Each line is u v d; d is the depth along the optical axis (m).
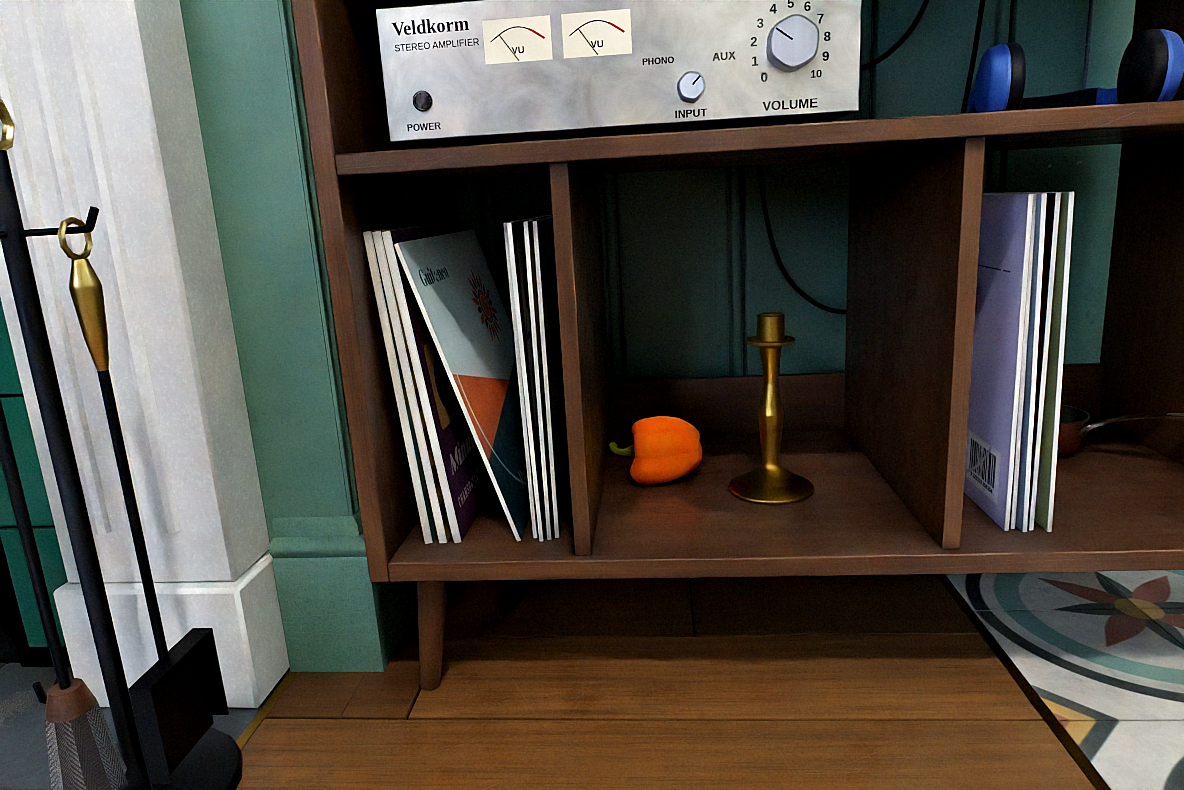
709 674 0.825
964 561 0.698
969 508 0.792
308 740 0.756
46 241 0.713
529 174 0.875
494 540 0.783
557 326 0.823
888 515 0.787
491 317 0.954
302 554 0.835
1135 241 0.946
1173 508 0.764
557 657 0.872
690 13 0.661
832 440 1.030
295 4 0.628
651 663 0.850
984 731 0.715
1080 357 1.079
